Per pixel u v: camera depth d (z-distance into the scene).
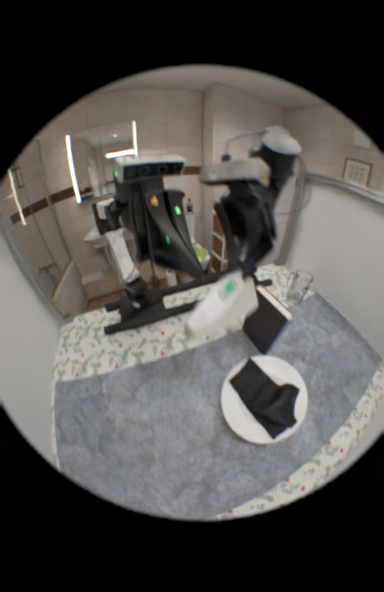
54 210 1.023
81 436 0.253
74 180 0.905
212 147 1.115
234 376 0.390
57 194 0.945
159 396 0.395
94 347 0.503
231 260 0.250
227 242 0.235
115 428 0.301
